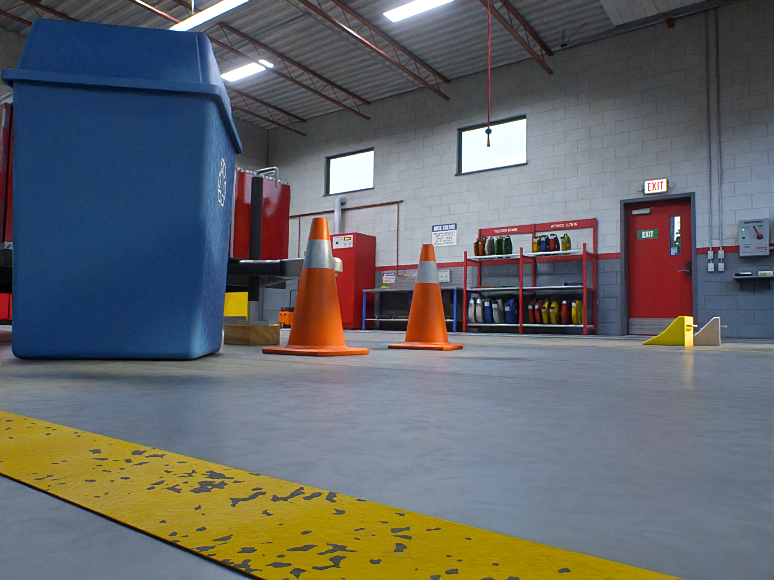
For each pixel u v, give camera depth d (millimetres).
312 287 1841
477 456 430
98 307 1388
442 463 406
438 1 8196
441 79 10798
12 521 275
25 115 1375
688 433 542
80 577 216
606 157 9118
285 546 246
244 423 554
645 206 8883
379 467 392
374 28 8985
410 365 1405
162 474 358
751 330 7824
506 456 432
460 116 10755
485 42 9475
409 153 11396
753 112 7971
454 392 846
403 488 342
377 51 9059
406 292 11181
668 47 8676
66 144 1389
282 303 13258
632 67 8969
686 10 7977
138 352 1399
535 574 222
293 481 353
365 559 234
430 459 418
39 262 1371
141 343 1401
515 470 390
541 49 9700
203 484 338
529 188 9853
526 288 9167
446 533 265
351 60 10153
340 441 477
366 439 487
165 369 1163
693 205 8332
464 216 10570
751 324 7828
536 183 9784
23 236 1367
